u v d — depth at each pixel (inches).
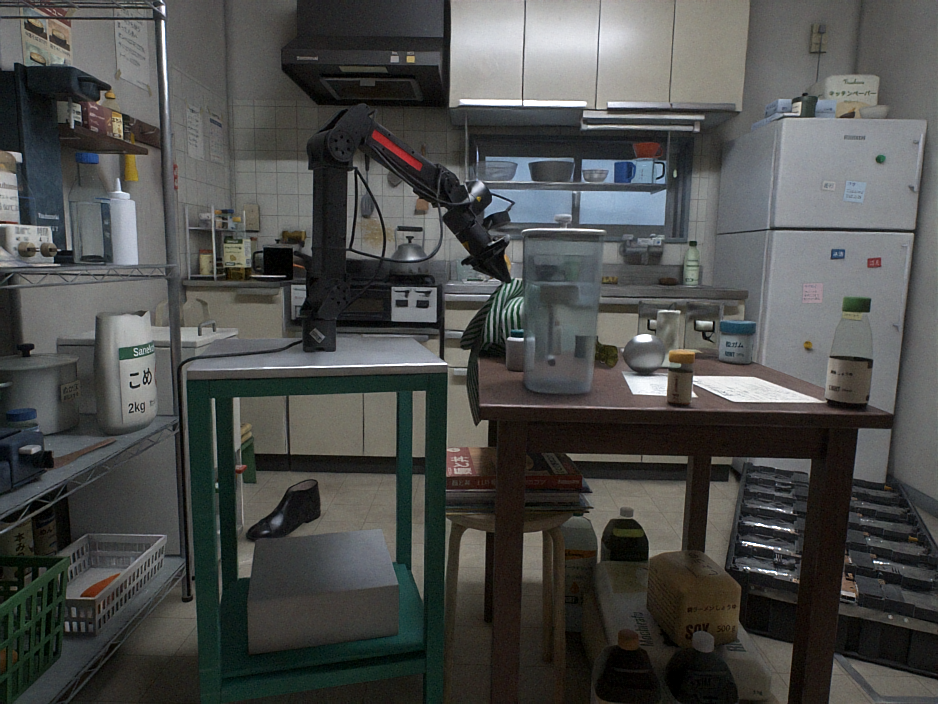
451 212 51.98
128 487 68.47
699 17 100.74
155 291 91.92
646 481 104.67
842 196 93.87
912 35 99.31
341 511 90.14
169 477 68.23
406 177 49.61
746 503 79.16
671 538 83.34
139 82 86.32
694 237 119.00
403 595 51.74
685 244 119.21
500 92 102.86
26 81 53.80
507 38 101.68
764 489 86.64
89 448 51.52
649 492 99.73
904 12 101.29
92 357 66.52
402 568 56.21
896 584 61.23
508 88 102.76
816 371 97.60
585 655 58.39
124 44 82.50
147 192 89.12
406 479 56.01
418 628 47.19
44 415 55.42
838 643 58.94
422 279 111.94
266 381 39.19
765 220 97.70
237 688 41.47
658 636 47.85
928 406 94.16
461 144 117.36
